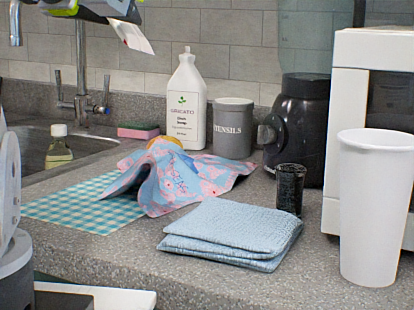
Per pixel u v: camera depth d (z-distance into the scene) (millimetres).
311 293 582
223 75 1214
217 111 1086
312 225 766
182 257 657
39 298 459
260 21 1151
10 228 392
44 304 450
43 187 896
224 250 639
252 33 1164
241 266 636
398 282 612
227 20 1185
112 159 1070
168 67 1276
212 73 1226
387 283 601
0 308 370
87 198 847
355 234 590
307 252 680
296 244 702
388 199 568
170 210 805
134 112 1309
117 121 1337
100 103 1351
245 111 1076
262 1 1140
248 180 961
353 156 571
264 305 556
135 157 914
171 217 781
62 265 678
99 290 504
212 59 1219
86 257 656
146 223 757
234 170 937
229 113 1071
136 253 665
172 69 1272
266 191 905
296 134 906
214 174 924
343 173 591
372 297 578
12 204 400
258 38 1160
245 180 960
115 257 653
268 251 625
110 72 1355
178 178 883
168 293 609
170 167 879
